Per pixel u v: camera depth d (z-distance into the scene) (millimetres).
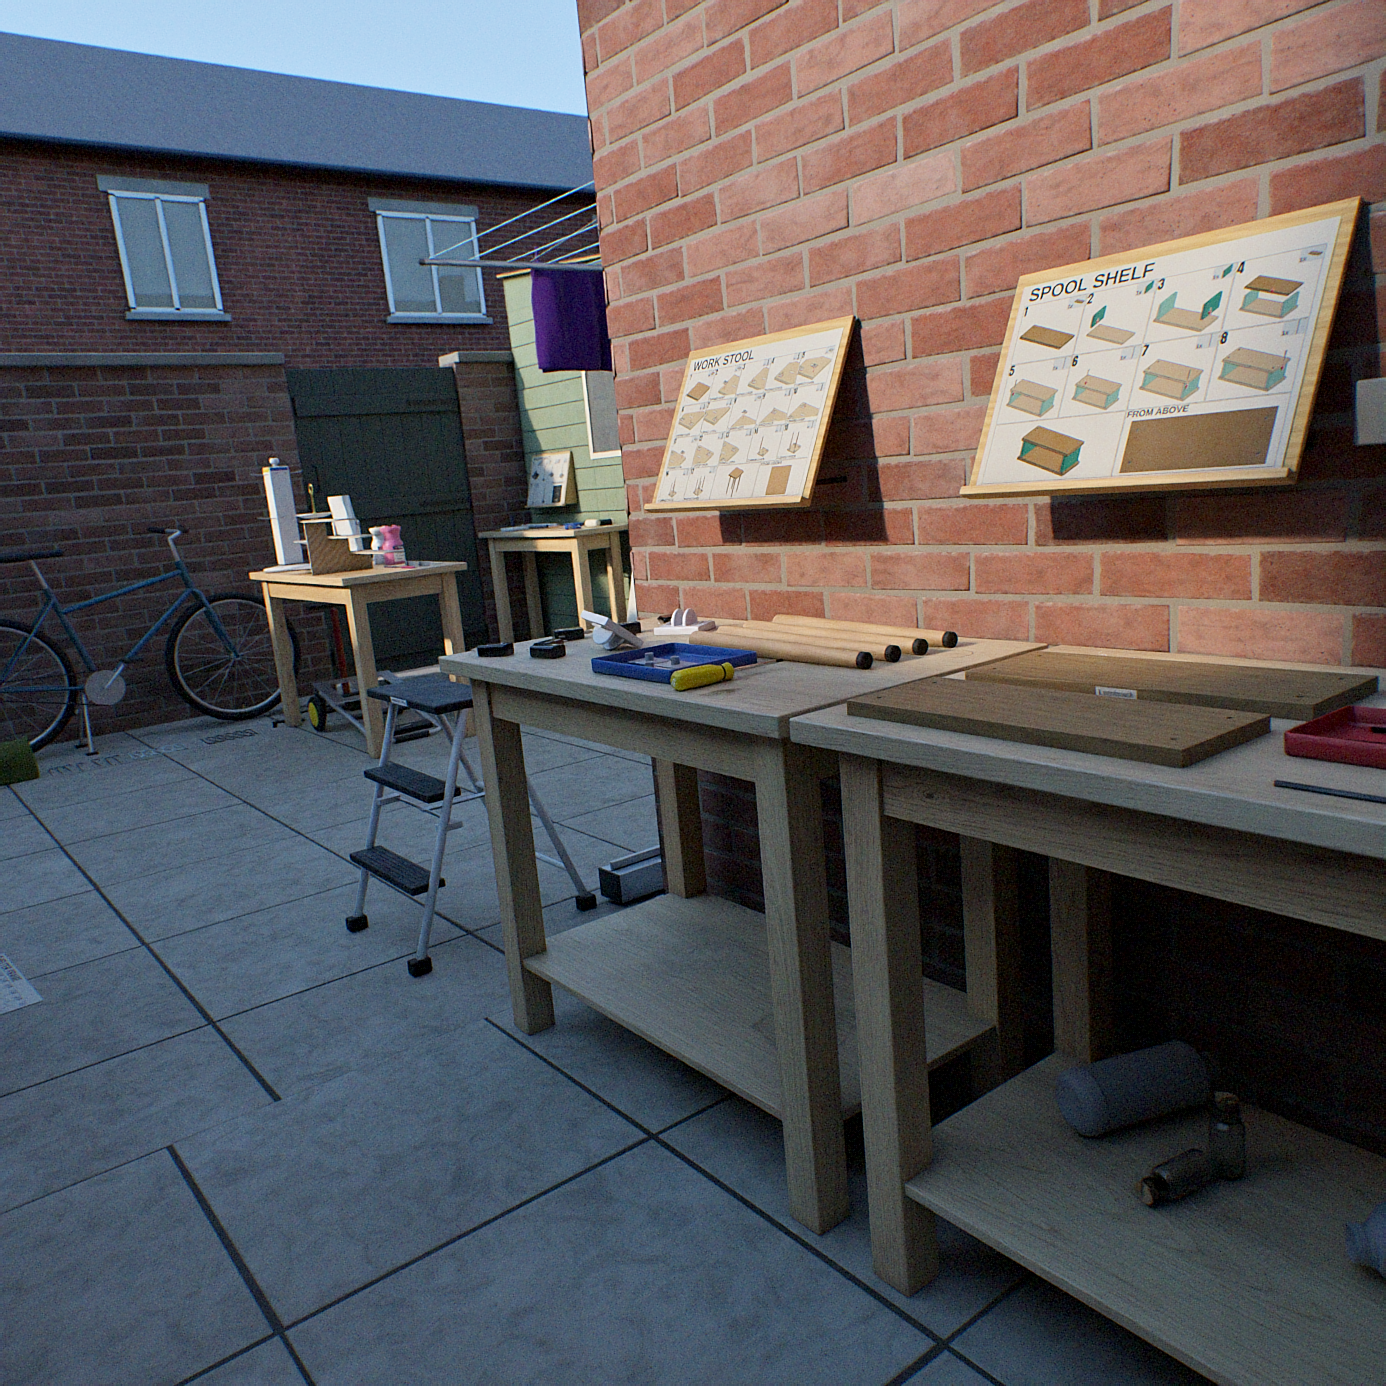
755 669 1711
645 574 2542
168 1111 2088
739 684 1605
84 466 5616
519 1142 1882
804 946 1512
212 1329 1530
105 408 5647
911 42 1725
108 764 5093
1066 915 1650
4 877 3582
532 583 7053
